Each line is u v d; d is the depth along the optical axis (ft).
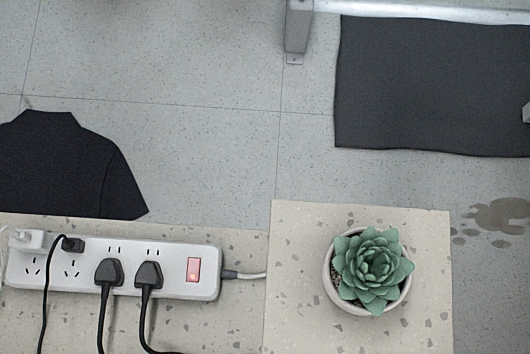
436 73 6.131
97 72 6.114
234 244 2.637
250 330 2.532
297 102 6.043
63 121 5.932
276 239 2.080
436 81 6.105
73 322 2.533
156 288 2.445
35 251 2.438
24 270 2.486
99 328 2.368
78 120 5.960
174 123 5.962
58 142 5.871
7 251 2.616
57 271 2.486
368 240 1.784
